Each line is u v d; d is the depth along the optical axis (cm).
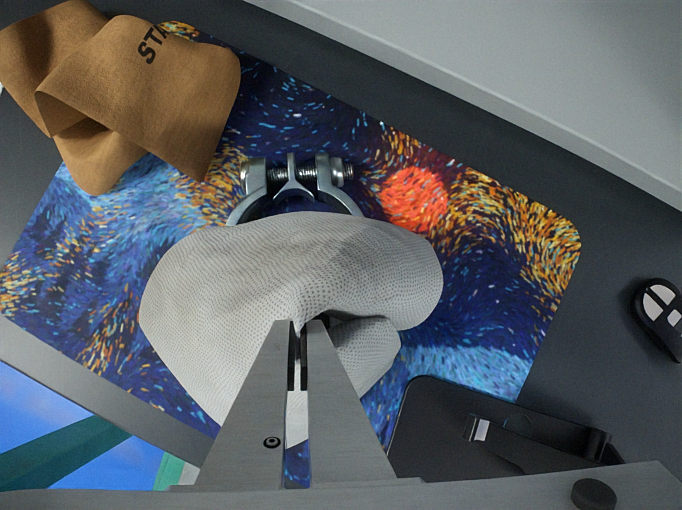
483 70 27.4
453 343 28.1
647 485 6.4
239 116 29.2
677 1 28.9
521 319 28.6
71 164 26.0
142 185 28.3
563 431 27.5
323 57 30.2
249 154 28.9
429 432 26.9
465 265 28.8
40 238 27.6
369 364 19.1
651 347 28.9
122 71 23.2
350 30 27.7
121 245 27.8
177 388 26.9
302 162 29.1
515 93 27.4
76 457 43.9
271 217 24.9
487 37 27.7
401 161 29.4
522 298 28.7
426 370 27.8
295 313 15.5
